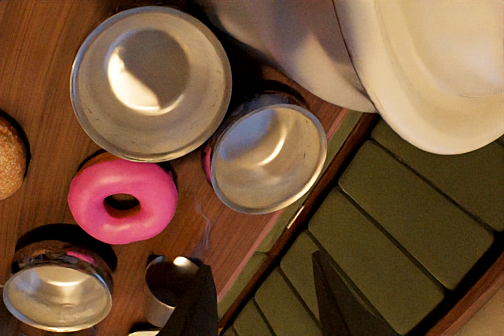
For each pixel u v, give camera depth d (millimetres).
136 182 252
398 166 656
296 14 97
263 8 102
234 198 312
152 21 216
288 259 845
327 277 78
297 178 326
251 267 896
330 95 134
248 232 392
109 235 270
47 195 261
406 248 608
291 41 109
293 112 302
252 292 987
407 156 646
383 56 72
